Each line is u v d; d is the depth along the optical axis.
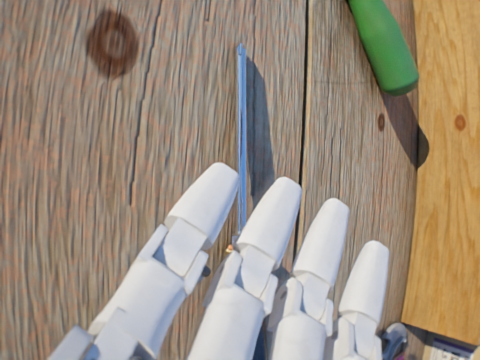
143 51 0.145
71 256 0.130
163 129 0.153
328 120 0.220
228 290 0.079
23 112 0.116
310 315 0.091
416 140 0.300
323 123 0.217
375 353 0.088
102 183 0.137
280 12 0.193
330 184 0.224
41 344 0.121
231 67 0.174
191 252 0.080
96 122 0.135
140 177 0.147
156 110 0.151
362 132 0.244
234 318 0.072
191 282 0.074
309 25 0.210
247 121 0.181
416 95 0.300
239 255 0.090
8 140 0.114
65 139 0.127
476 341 0.238
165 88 0.153
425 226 0.289
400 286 0.295
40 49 0.118
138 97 0.145
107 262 0.139
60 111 0.125
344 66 0.230
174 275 0.072
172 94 0.155
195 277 0.076
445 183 0.276
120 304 0.060
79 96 0.130
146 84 0.147
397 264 0.288
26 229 0.119
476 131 0.254
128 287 0.065
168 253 0.078
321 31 0.215
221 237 0.174
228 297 0.077
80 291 0.132
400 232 0.287
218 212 0.089
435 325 0.269
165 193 0.155
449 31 0.271
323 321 0.089
